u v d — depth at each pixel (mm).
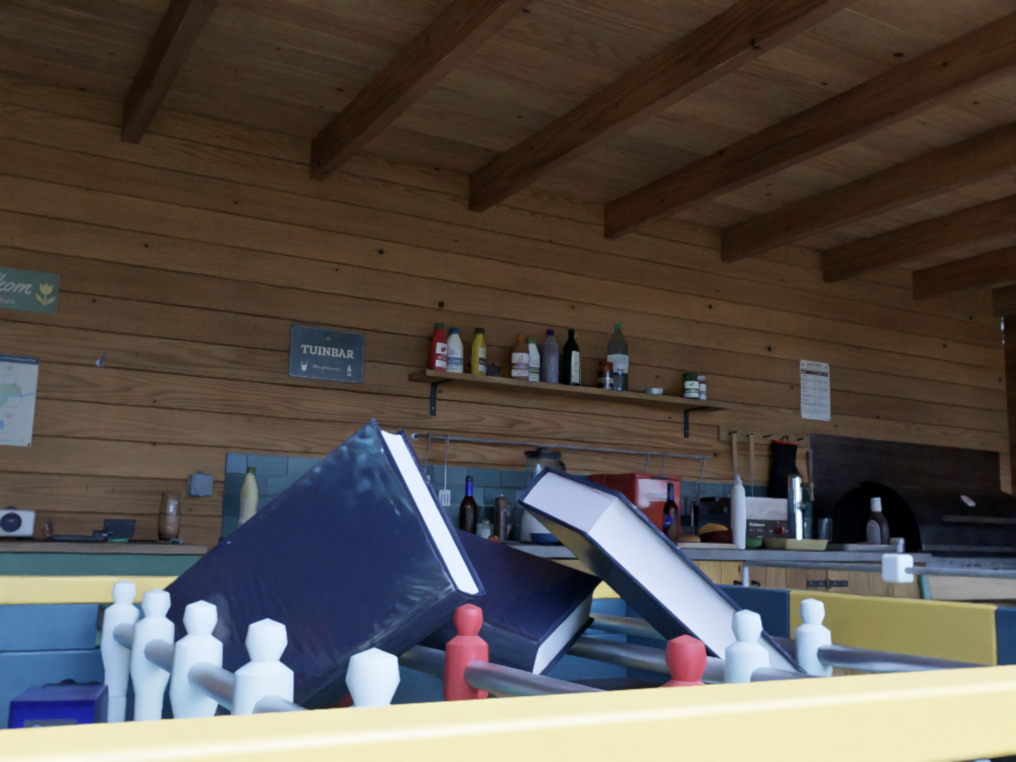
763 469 4915
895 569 805
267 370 3762
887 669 698
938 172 3895
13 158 3421
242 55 3276
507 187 3990
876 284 5488
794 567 908
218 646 576
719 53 2930
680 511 4156
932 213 4659
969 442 5707
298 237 3888
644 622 938
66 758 180
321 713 226
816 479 5074
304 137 3942
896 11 2912
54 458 3367
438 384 4079
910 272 5640
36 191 3444
